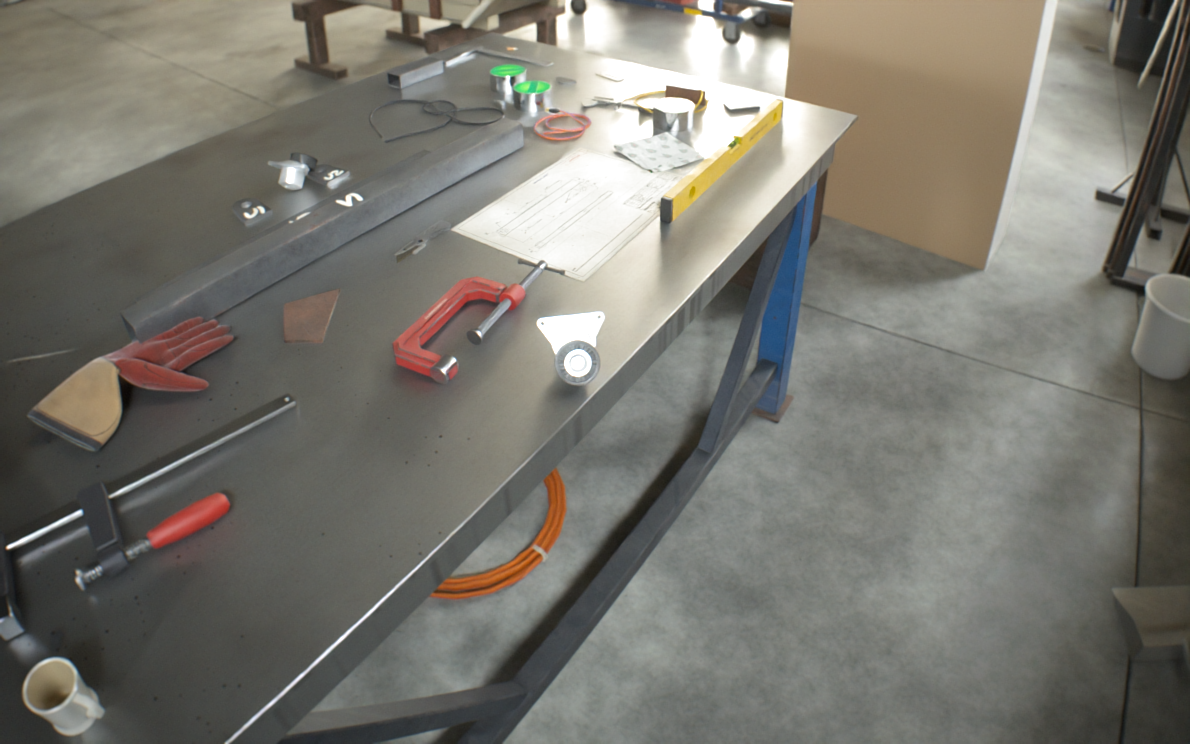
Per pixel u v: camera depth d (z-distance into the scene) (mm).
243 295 1039
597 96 1901
